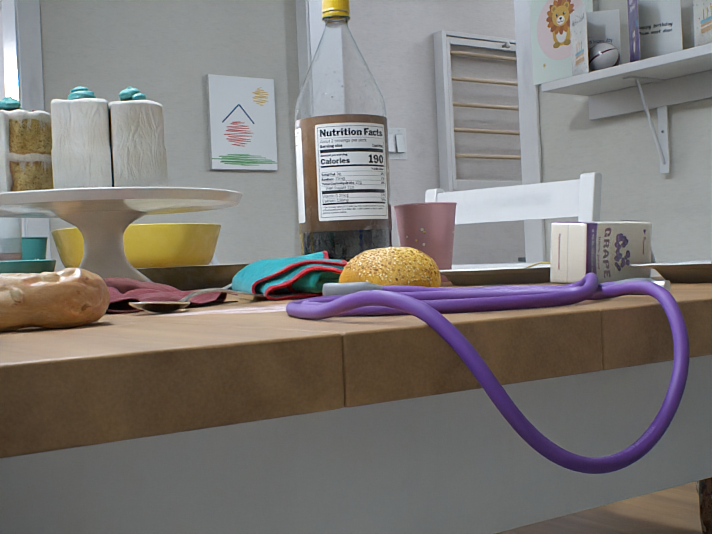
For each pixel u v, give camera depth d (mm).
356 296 442
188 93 3136
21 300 492
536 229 2485
